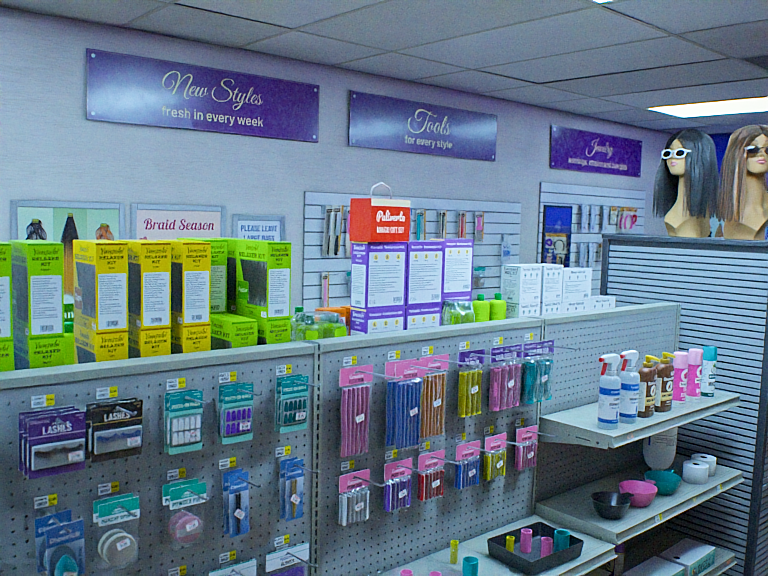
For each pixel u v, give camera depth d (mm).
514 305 2797
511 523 2415
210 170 3771
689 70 4015
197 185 3731
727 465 2976
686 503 2557
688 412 2571
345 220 4341
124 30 3418
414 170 4689
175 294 1711
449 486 2210
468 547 2229
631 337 2812
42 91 3207
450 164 4894
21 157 3175
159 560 1612
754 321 2873
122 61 3408
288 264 1855
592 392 2669
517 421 2395
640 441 2928
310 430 1853
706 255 3013
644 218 6543
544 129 5509
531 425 2451
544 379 2356
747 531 2907
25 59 3148
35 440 1336
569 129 5682
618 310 2737
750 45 3398
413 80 4571
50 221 3274
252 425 1684
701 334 3041
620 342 2763
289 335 1875
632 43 3458
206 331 1728
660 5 2845
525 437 2379
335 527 1934
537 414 2457
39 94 3200
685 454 3118
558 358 2513
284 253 1844
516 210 5347
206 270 1714
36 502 1428
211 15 3192
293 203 4117
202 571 1685
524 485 2452
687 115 5640
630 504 2480
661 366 2539
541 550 2143
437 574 1928
